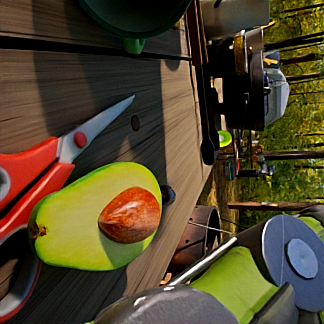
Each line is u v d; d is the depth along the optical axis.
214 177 4.780
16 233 0.120
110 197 0.143
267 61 1.654
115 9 0.184
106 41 0.199
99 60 0.190
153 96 0.287
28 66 0.130
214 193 4.727
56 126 0.147
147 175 0.178
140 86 0.256
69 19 0.160
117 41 0.215
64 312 0.147
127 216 0.138
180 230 0.365
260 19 0.529
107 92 0.199
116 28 0.173
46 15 0.142
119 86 0.217
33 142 0.131
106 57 0.199
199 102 0.474
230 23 0.541
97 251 0.134
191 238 2.019
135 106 0.244
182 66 0.403
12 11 0.121
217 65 0.507
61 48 0.172
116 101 0.211
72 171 0.159
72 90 0.161
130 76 0.236
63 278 0.148
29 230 0.104
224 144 0.584
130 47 0.202
